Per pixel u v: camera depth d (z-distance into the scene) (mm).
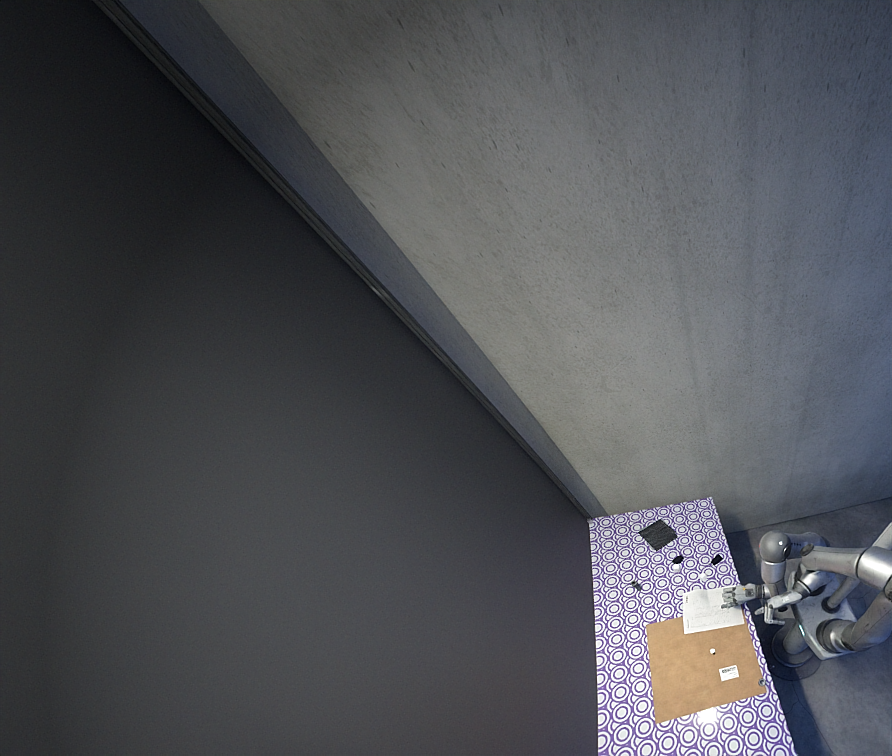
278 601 364
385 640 416
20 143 408
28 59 447
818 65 858
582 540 1049
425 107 796
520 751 543
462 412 703
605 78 796
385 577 440
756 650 914
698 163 873
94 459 336
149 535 334
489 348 1031
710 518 1187
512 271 927
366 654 398
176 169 494
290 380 462
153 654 314
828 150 928
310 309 531
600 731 799
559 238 899
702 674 872
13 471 313
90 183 427
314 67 779
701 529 1158
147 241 434
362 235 811
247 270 493
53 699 289
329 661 374
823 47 849
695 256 962
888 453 1908
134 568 323
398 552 464
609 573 1051
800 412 1444
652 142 843
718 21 796
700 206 911
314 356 501
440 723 440
